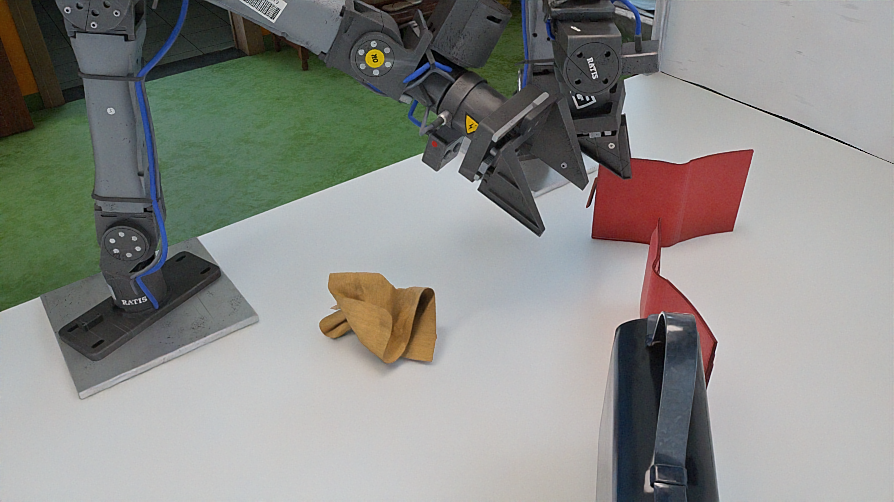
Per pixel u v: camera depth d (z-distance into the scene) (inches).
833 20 43.11
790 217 38.42
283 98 134.82
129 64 25.70
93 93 26.02
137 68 26.74
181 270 34.64
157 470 25.98
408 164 44.18
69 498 25.01
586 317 32.29
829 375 28.93
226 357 30.76
